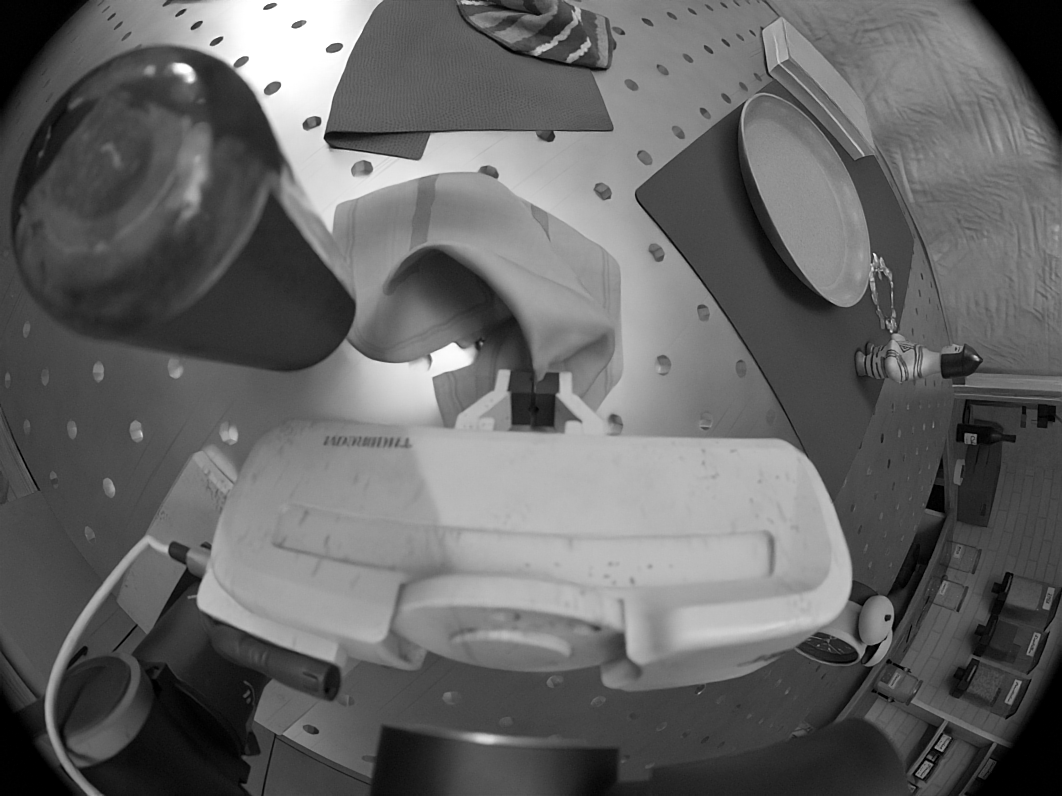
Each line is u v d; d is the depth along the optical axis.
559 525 0.102
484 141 0.202
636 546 0.098
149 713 0.051
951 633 0.699
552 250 0.197
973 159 0.208
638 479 0.112
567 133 0.216
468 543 0.100
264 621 0.086
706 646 0.066
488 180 0.188
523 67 0.200
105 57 0.089
